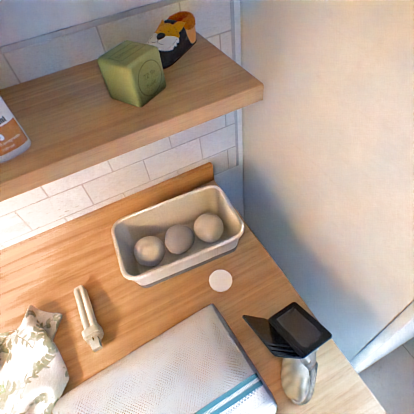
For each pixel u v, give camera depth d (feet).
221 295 2.181
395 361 4.384
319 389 1.771
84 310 2.140
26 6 1.499
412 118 1.202
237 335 2.001
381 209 1.554
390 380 4.248
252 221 3.425
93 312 2.163
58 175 1.278
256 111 2.312
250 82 1.458
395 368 4.331
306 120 1.809
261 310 2.087
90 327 2.016
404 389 4.169
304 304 2.083
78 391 1.812
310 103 1.714
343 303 2.309
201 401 1.779
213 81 1.498
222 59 1.628
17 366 1.934
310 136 1.837
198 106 1.377
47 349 1.975
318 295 2.652
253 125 2.450
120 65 1.278
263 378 1.834
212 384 1.811
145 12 1.739
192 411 1.748
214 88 1.457
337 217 1.926
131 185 2.551
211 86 1.471
